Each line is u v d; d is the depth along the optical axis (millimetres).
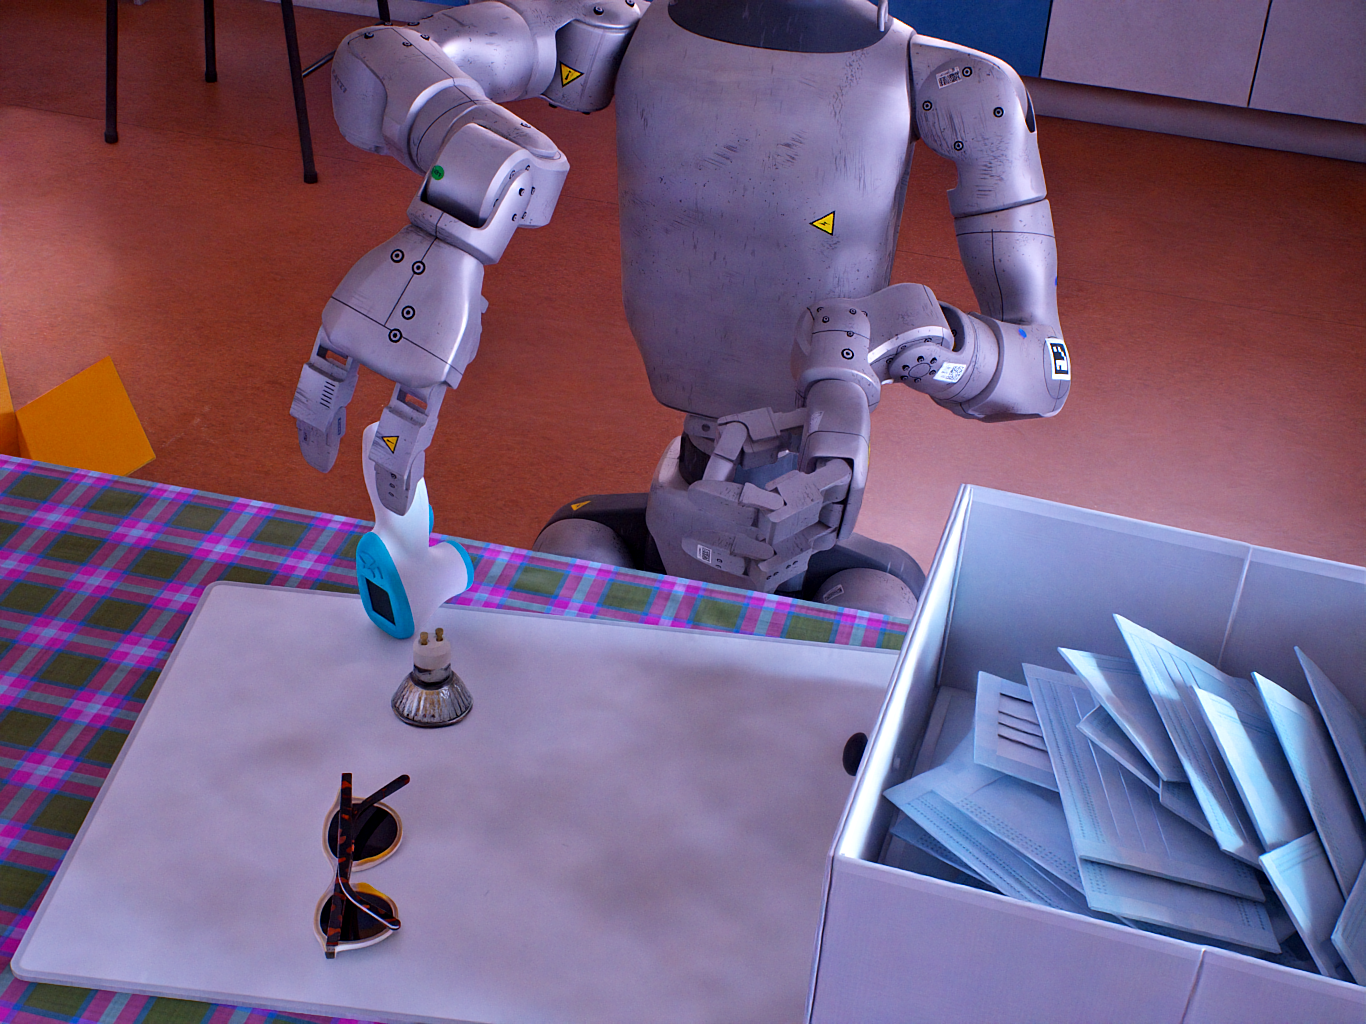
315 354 1184
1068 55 4308
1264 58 4197
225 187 3904
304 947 1064
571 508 1641
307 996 1035
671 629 1324
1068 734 1068
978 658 1245
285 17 3786
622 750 1215
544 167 1191
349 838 1101
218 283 3554
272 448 3088
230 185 3914
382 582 1265
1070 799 1013
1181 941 877
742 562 1242
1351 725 1132
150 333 3384
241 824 1143
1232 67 4224
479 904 1098
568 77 1404
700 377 1487
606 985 1052
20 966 1042
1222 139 4370
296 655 1279
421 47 1268
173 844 1126
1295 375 3463
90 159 3986
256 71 4440
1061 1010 916
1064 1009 915
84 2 4766
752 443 1249
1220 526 3035
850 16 1374
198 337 3380
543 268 3671
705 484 1197
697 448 1558
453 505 2977
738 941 1084
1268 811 1007
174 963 1050
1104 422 3289
